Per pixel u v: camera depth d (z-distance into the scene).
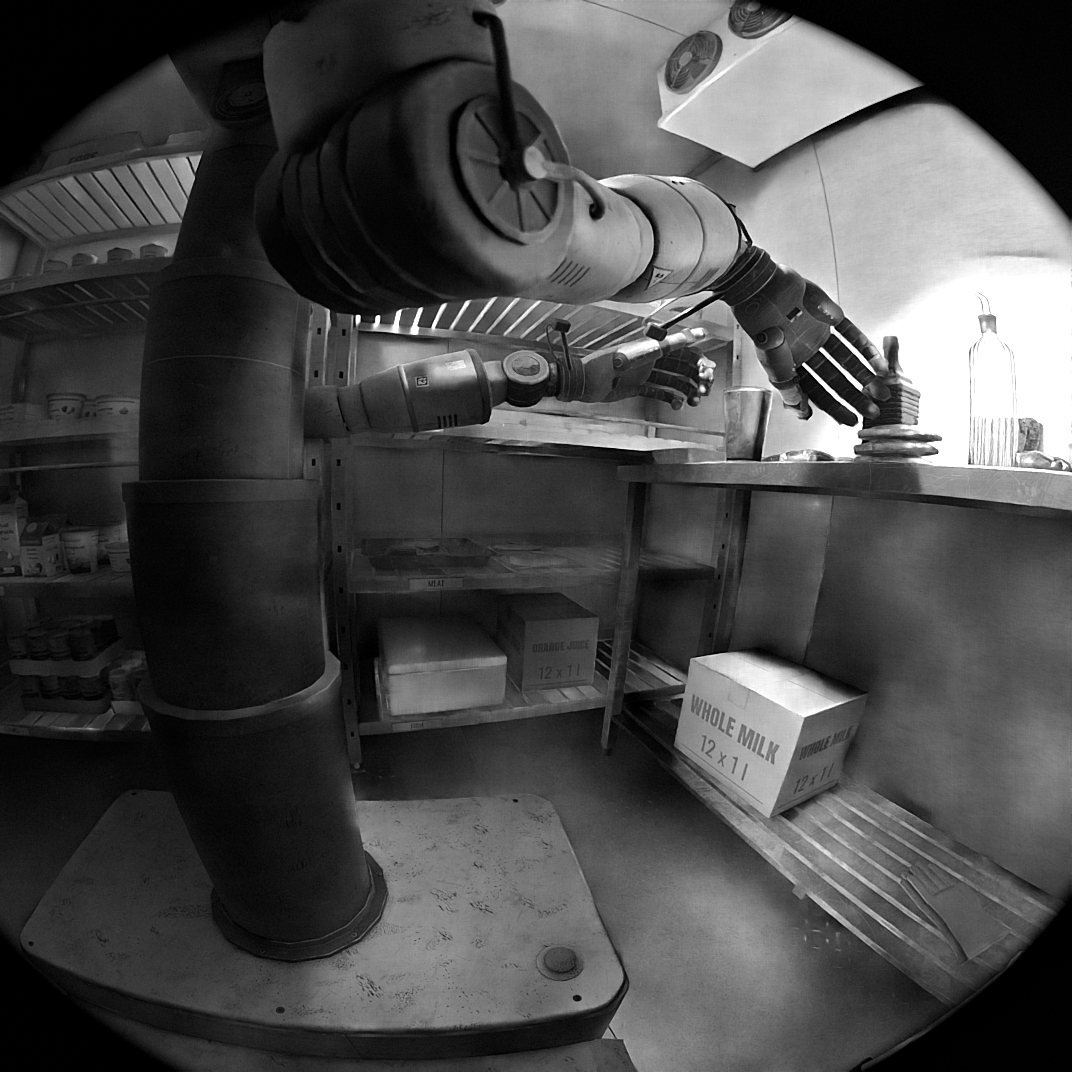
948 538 0.684
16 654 0.774
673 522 1.513
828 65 0.400
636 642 1.705
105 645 0.938
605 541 1.624
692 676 0.937
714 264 0.357
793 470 0.592
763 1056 0.318
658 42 0.594
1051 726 0.460
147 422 0.256
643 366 0.798
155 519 0.254
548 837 0.550
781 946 0.532
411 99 0.099
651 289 0.329
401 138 0.106
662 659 1.533
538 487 1.517
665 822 0.898
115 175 0.615
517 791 1.011
